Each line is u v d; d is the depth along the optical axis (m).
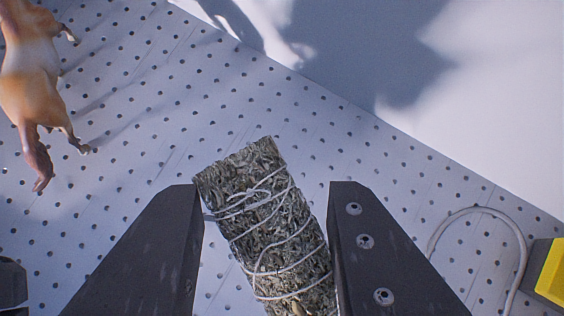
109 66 0.525
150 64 0.529
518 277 0.491
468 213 0.507
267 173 0.152
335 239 0.150
